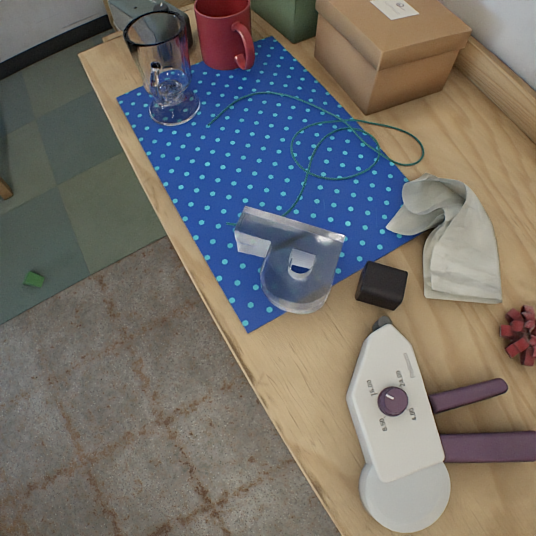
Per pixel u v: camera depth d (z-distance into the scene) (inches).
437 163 20.59
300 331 17.09
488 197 19.75
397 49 17.73
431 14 18.96
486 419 15.40
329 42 21.51
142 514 43.83
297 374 16.37
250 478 45.75
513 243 18.67
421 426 14.11
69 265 56.94
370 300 16.89
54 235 58.99
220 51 21.96
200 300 54.88
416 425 14.13
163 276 56.31
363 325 17.16
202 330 53.21
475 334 16.89
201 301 54.82
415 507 13.00
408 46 17.84
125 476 45.66
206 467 46.28
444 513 13.96
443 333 16.95
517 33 19.09
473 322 17.11
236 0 21.55
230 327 17.19
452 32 18.34
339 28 19.67
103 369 51.07
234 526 43.42
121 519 43.49
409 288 17.80
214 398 49.68
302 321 17.27
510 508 13.86
